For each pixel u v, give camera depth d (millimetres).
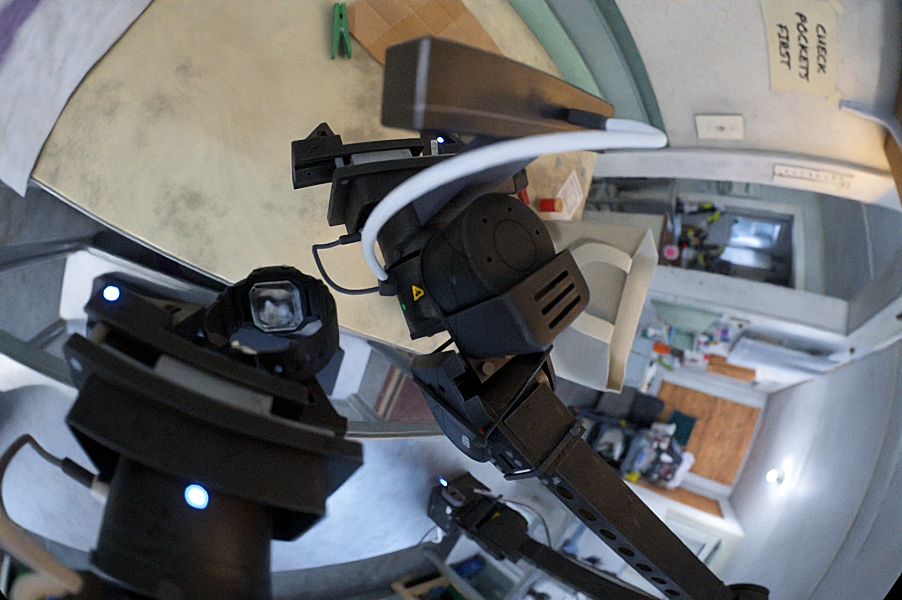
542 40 460
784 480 934
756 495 1283
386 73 83
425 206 176
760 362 1304
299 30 224
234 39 185
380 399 1450
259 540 54
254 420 71
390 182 179
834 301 624
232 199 230
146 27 117
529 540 352
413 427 476
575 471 165
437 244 150
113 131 135
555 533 1412
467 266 127
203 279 869
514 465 173
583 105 115
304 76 244
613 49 415
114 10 79
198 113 188
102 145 130
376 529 414
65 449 110
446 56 71
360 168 169
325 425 110
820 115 197
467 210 131
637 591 213
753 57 233
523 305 120
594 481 161
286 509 97
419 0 294
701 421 2704
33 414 83
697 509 1736
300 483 67
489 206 138
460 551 1886
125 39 107
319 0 223
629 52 397
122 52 111
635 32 352
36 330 379
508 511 406
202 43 166
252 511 58
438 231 174
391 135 323
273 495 59
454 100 80
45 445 88
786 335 949
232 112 210
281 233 268
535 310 123
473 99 84
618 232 435
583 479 162
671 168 609
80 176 121
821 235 1243
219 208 224
